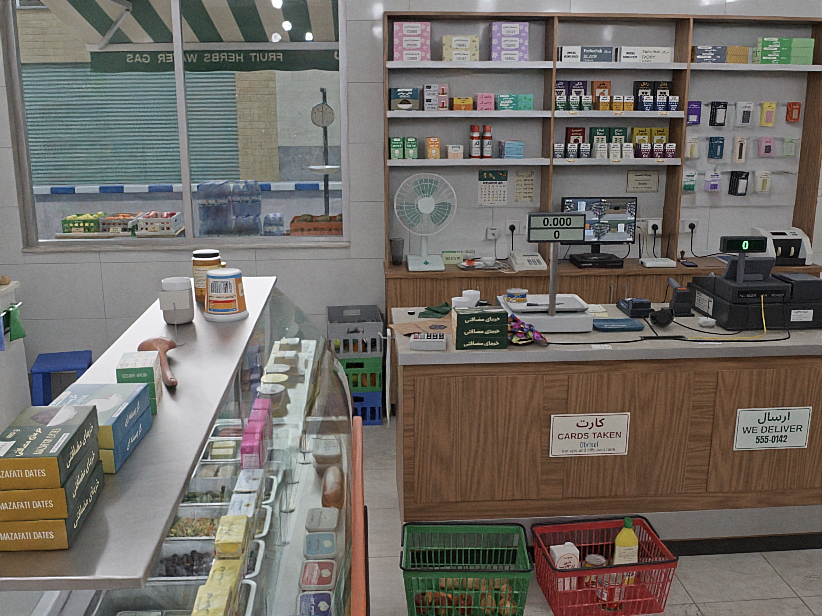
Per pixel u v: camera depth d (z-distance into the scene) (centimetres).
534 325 311.5
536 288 453.9
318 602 176.5
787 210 486.8
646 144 451.9
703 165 475.8
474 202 473.1
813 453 312.1
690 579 307.8
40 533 105.7
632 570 279.2
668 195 472.9
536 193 474.0
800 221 479.0
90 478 117.6
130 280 473.3
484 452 303.4
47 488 104.5
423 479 304.6
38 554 105.4
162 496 121.6
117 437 129.4
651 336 309.5
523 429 302.1
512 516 311.3
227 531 140.4
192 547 198.5
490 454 303.8
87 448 117.0
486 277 450.6
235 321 219.0
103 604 156.9
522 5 449.2
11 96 451.0
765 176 472.7
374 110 458.3
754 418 306.4
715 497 314.8
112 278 472.4
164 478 127.5
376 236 475.8
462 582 302.4
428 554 316.5
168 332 208.7
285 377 225.4
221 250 472.4
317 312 484.7
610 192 476.4
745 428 307.2
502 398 298.6
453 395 297.2
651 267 458.7
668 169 472.0
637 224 480.2
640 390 301.2
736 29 457.8
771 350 298.2
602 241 458.8
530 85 458.8
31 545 106.0
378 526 349.1
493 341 294.4
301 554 205.5
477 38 434.0
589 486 309.5
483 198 472.8
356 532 210.3
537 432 302.8
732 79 464.6
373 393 454.1
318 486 242.3
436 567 317.8
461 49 434.9
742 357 301.1
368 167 465.8
